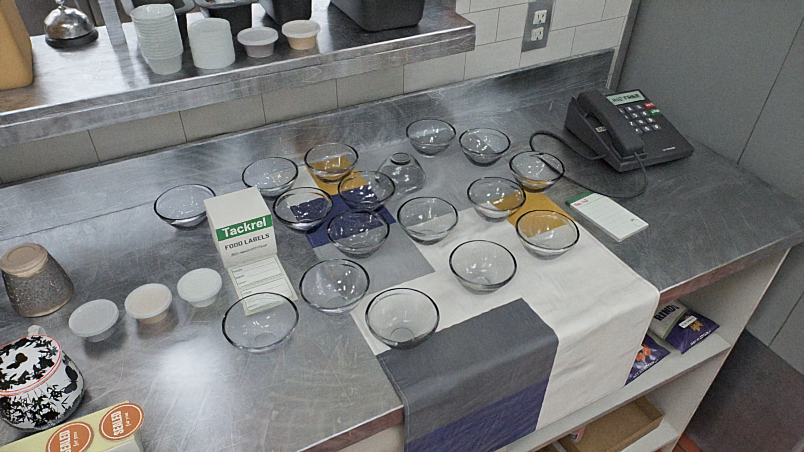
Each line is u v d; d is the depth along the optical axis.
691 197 1.125
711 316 1.380
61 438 0.668
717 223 1.064
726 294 1.324
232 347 0.832
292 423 0.740
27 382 0.676
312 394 0.773
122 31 0.978
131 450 0.679
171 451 0.709
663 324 1.354
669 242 1.021
